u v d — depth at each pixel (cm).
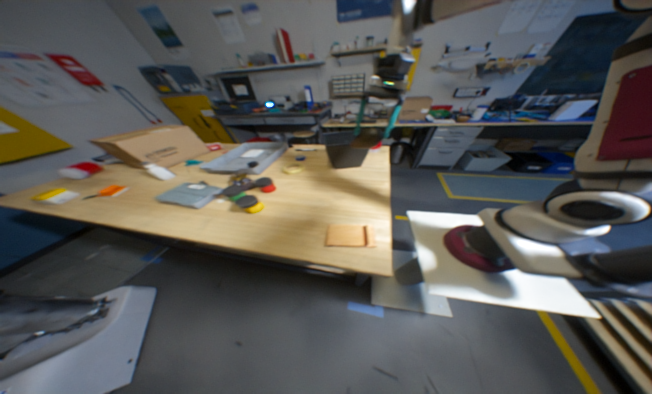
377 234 39.8
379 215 45.2
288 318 86.5
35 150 135.2
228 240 41.1
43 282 112.3
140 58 201.2
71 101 160.5
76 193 66.4
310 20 154.3
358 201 50.9
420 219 54.0
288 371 70.6
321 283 100.3
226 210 51.2
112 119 187.7
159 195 61.1
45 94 147.6
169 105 218.4
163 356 77.1
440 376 66.8
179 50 197.8
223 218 48.1
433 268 40.2
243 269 111.2
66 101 158.0
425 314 84.3
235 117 200.4
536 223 25.9
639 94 15.1
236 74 209.1
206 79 217.7
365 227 41.2
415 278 73.9
